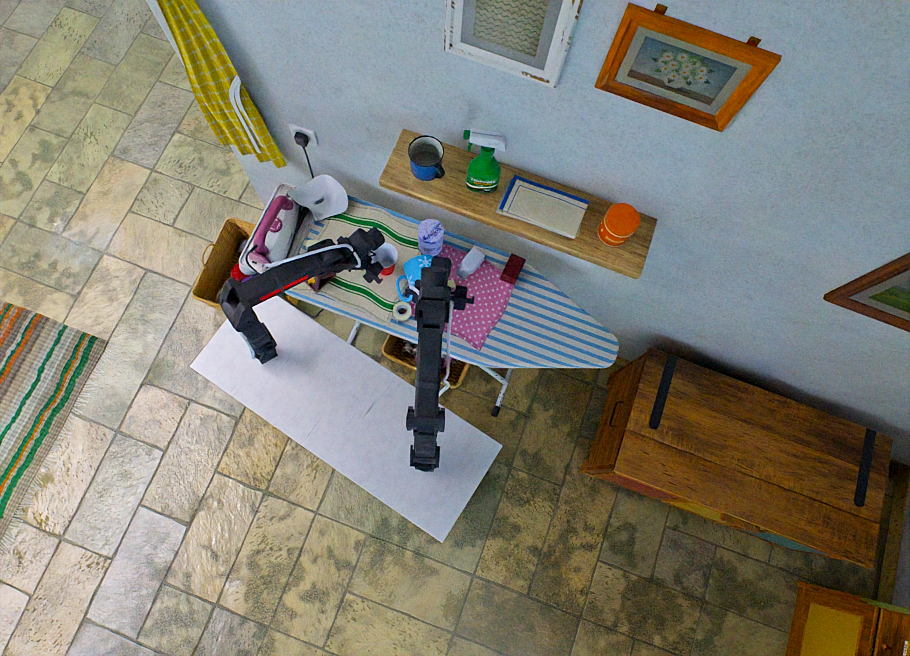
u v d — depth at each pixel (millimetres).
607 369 2685
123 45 3049
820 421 2111
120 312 2659
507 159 1499
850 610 2096
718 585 2451
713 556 2484
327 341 1772
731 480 2040
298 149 1875
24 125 2898
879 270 1332
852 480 2058
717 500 2020
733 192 1289
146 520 2424
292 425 1701
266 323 1779
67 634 2295
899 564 2429
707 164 1236
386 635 2347
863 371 1866
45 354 2585
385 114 1509
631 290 1949
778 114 1041
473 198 1485
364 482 1666
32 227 2754
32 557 2365
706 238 1498
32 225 2757
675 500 2277
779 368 2093
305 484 2492
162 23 1482
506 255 1867
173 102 2967
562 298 1836
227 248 2674
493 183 1438
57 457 2476
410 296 1779
